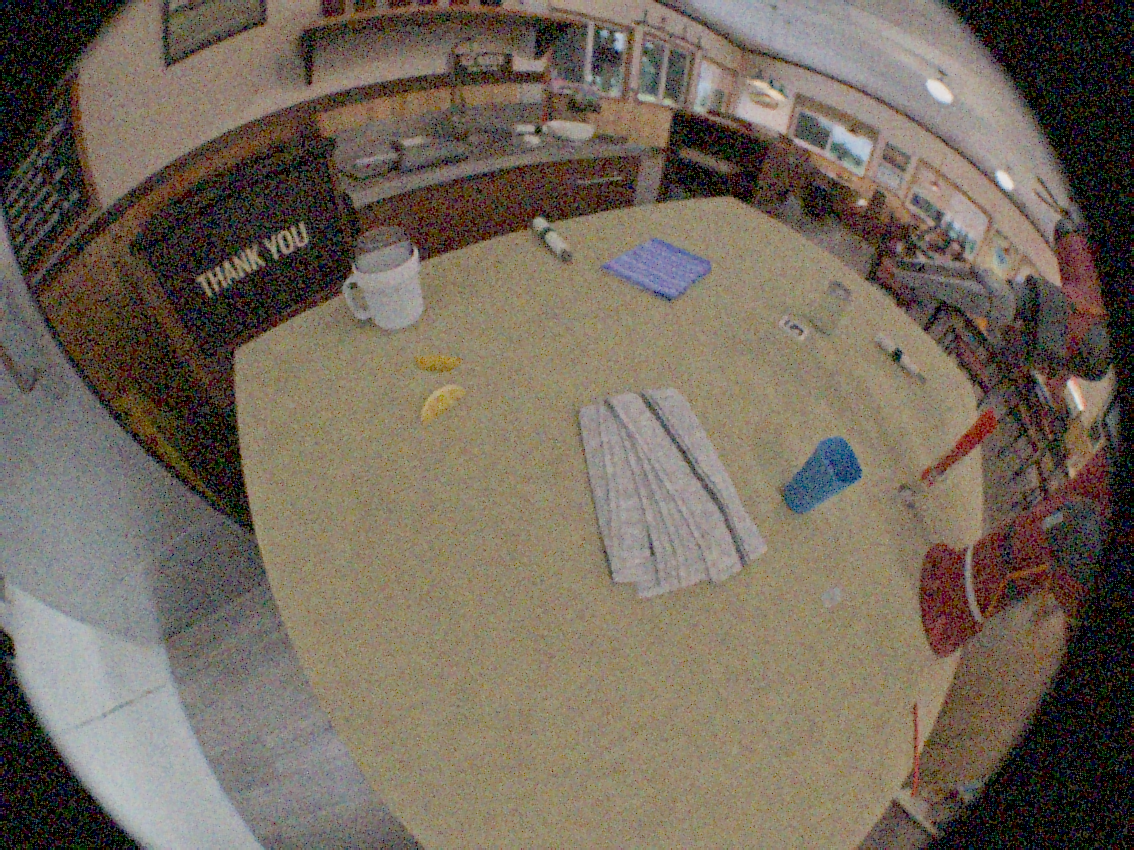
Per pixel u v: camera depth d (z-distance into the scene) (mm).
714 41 3479
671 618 311
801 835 109
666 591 323
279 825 359
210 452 1130
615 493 380
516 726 246
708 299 657
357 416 452
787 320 642
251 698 651
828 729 201
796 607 305
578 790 204
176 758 354
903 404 514
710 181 1810
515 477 408
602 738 238
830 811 118
